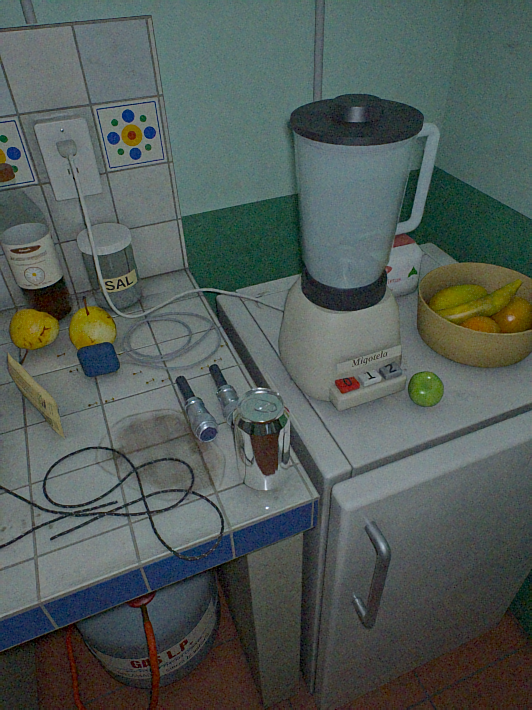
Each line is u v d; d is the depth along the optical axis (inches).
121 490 26.09
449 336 30.73
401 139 21.08
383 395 28.99
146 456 27.63
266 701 45.93
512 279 34.33
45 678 49.60
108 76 31.76
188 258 41.63
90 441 28.49
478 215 42.20
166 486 26.07
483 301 31.70
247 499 25.45
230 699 47.87
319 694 42.60
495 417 28.81
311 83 37.12
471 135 40.68
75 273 38.45
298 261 46.03
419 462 26.34
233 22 32.91
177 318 36.87
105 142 33.90
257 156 38.83
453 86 41.04
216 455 27.52
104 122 33.17
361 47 36.96
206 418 27.63
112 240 34.86
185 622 41.30
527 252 38.56
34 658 50.65
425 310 31.66
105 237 35.21
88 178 33.32
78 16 29.70
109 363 31.78
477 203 41.95
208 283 43.78
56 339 35.44
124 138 34.20
